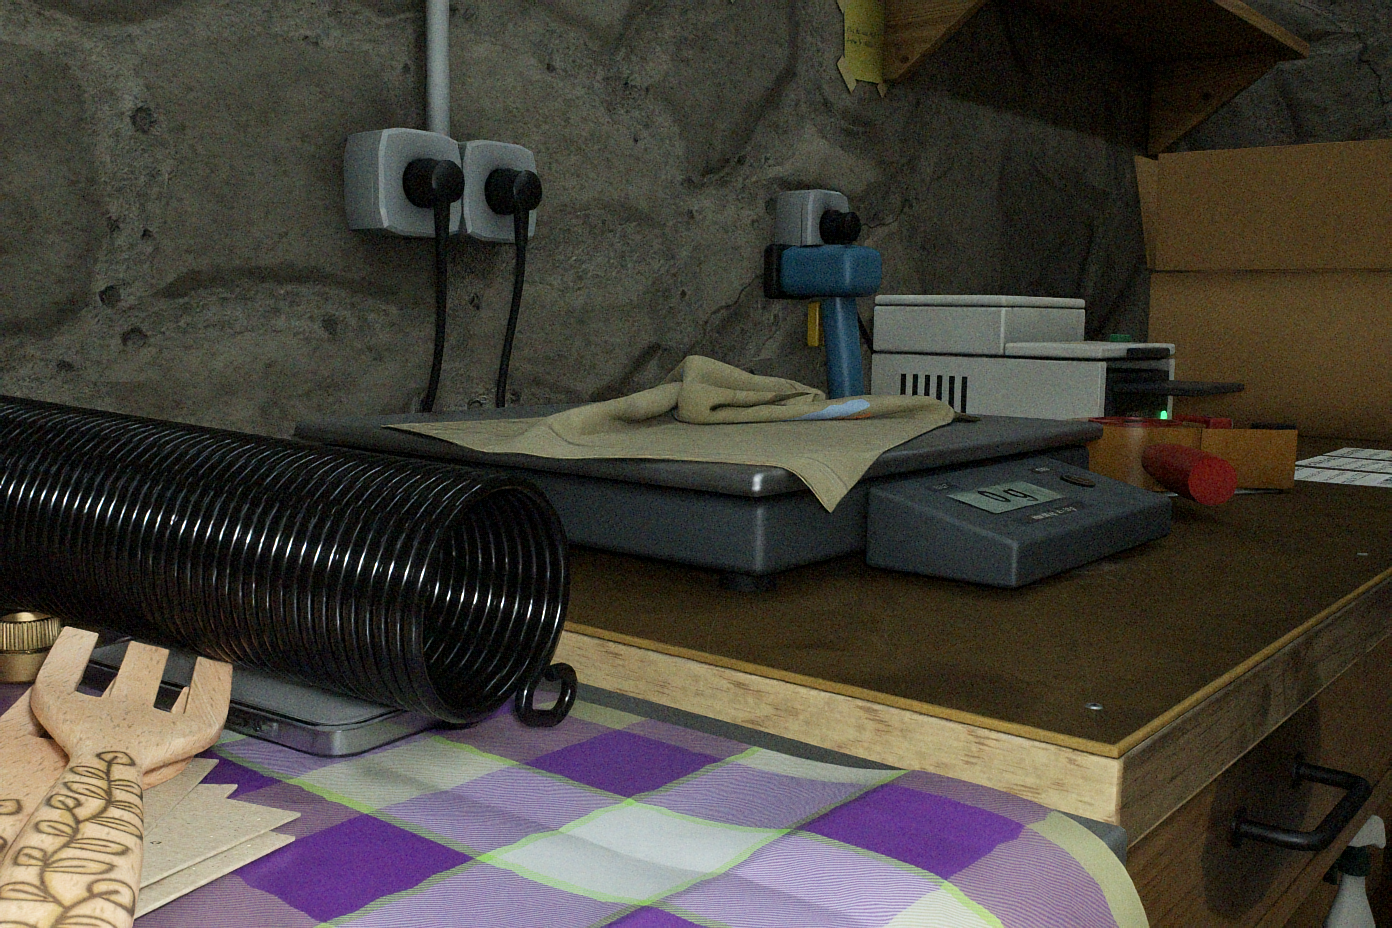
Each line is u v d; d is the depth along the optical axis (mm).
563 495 707
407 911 299
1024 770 447
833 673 510
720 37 1394
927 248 1776
